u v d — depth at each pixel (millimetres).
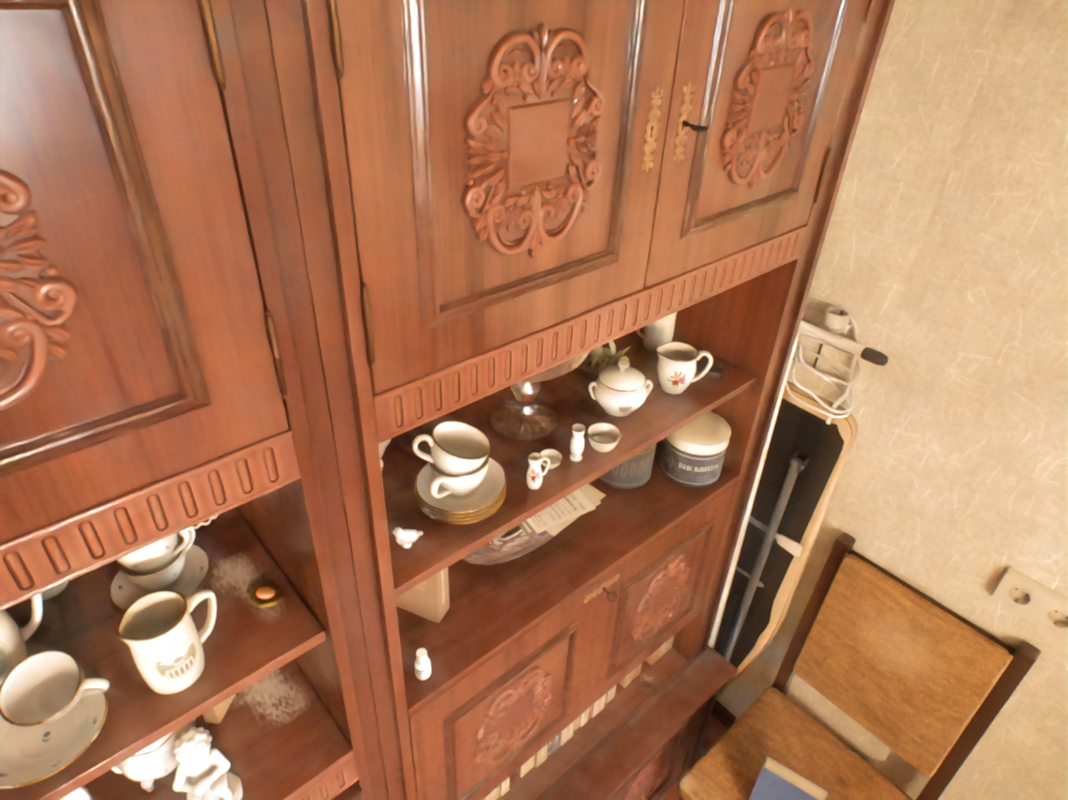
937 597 1592
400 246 666
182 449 609
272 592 901
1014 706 1544
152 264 516
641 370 1408
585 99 737
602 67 736
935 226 1325
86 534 587
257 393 634
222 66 491
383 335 700
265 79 529
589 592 1291
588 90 734
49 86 439
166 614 801
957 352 1373
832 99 1079
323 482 748
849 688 1749
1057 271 1205
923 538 1567
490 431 1220
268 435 662
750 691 2204
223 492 660
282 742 1003
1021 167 1193
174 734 922
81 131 460
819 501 1700
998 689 1497
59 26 429
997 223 1247
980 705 1536
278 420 662
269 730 1017
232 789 931
